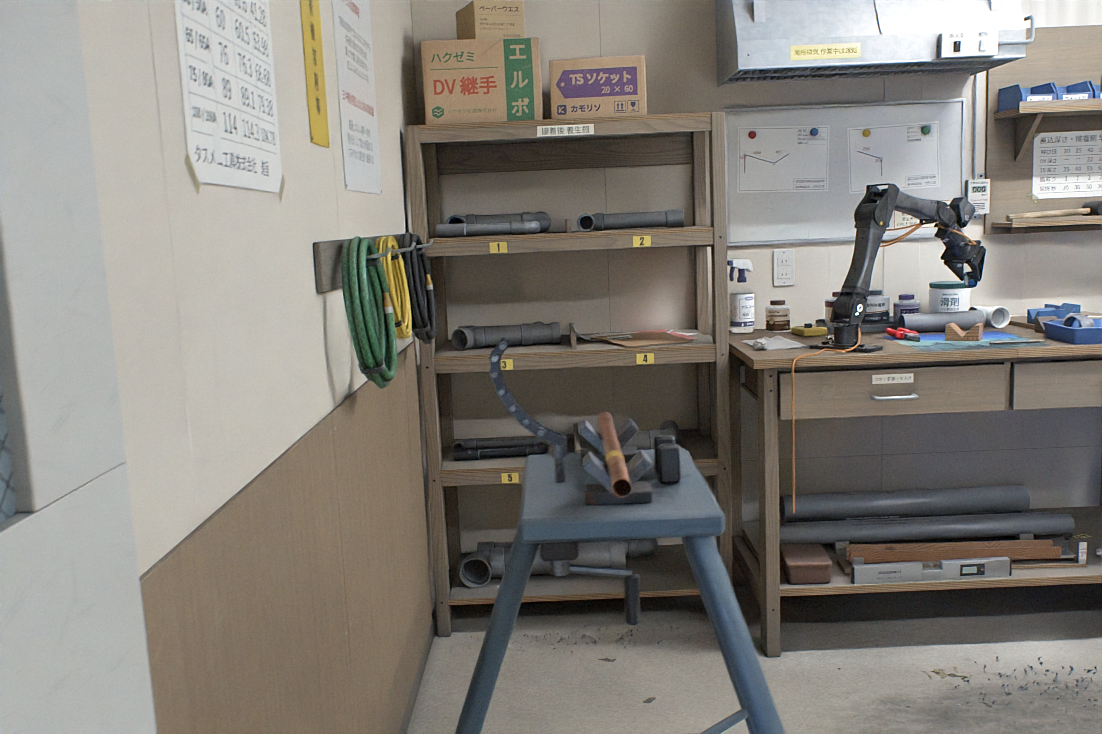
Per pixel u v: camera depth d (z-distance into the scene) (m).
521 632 3.143
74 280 0.813
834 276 3.415
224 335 1.315
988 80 3.305
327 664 1.754
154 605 1.034
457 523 3.479
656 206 3.381
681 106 3.332
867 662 2.832
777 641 2.882
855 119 3.329
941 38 2.901
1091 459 3.510
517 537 1.360
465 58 2.949
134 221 1.047
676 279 3.417
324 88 1.952
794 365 2.733
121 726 0.863
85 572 0.811
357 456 2.085
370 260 2.063
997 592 3.295
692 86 3.323
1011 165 3.345
